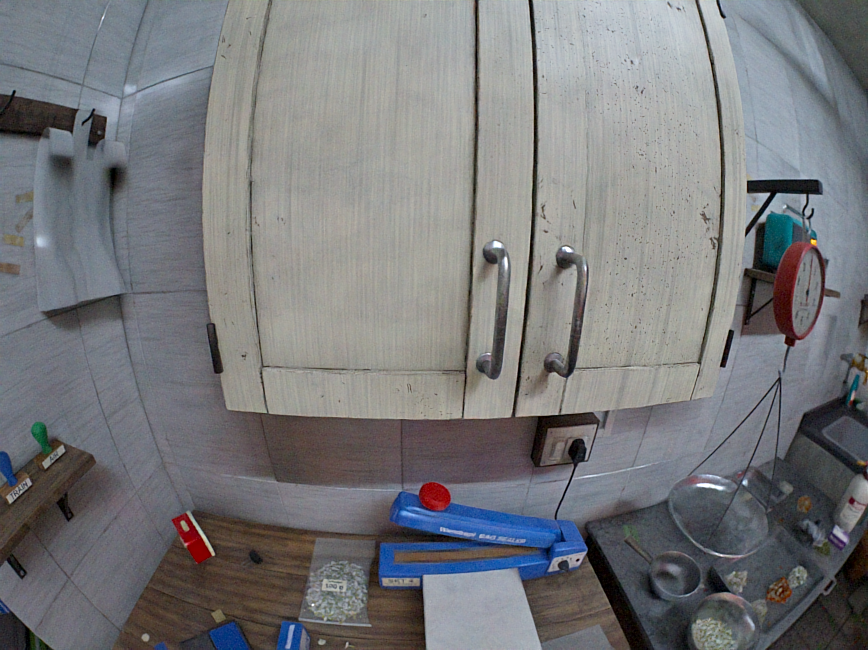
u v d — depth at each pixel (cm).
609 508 76.3
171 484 66.6
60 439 33.3
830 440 62.8
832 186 52.6
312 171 25.0
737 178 25.7
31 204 25.6
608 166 25.9
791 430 80.2
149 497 56.6
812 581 27.6
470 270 28.0
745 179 25.7
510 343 29.4
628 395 32.0
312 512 70.1
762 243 57.6
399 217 26.5
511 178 25.5
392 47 22.2
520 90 23.3
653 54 22.4
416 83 23.3
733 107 23.2
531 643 38.7
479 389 30.5
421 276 28.0
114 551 39.2
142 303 53.9
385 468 67.0
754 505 43.5
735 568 46.8
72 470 27.8
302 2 20.0
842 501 39.0
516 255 27.3
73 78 25.1
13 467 20.4
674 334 31.0
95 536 35.4
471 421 64.7
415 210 26.4
